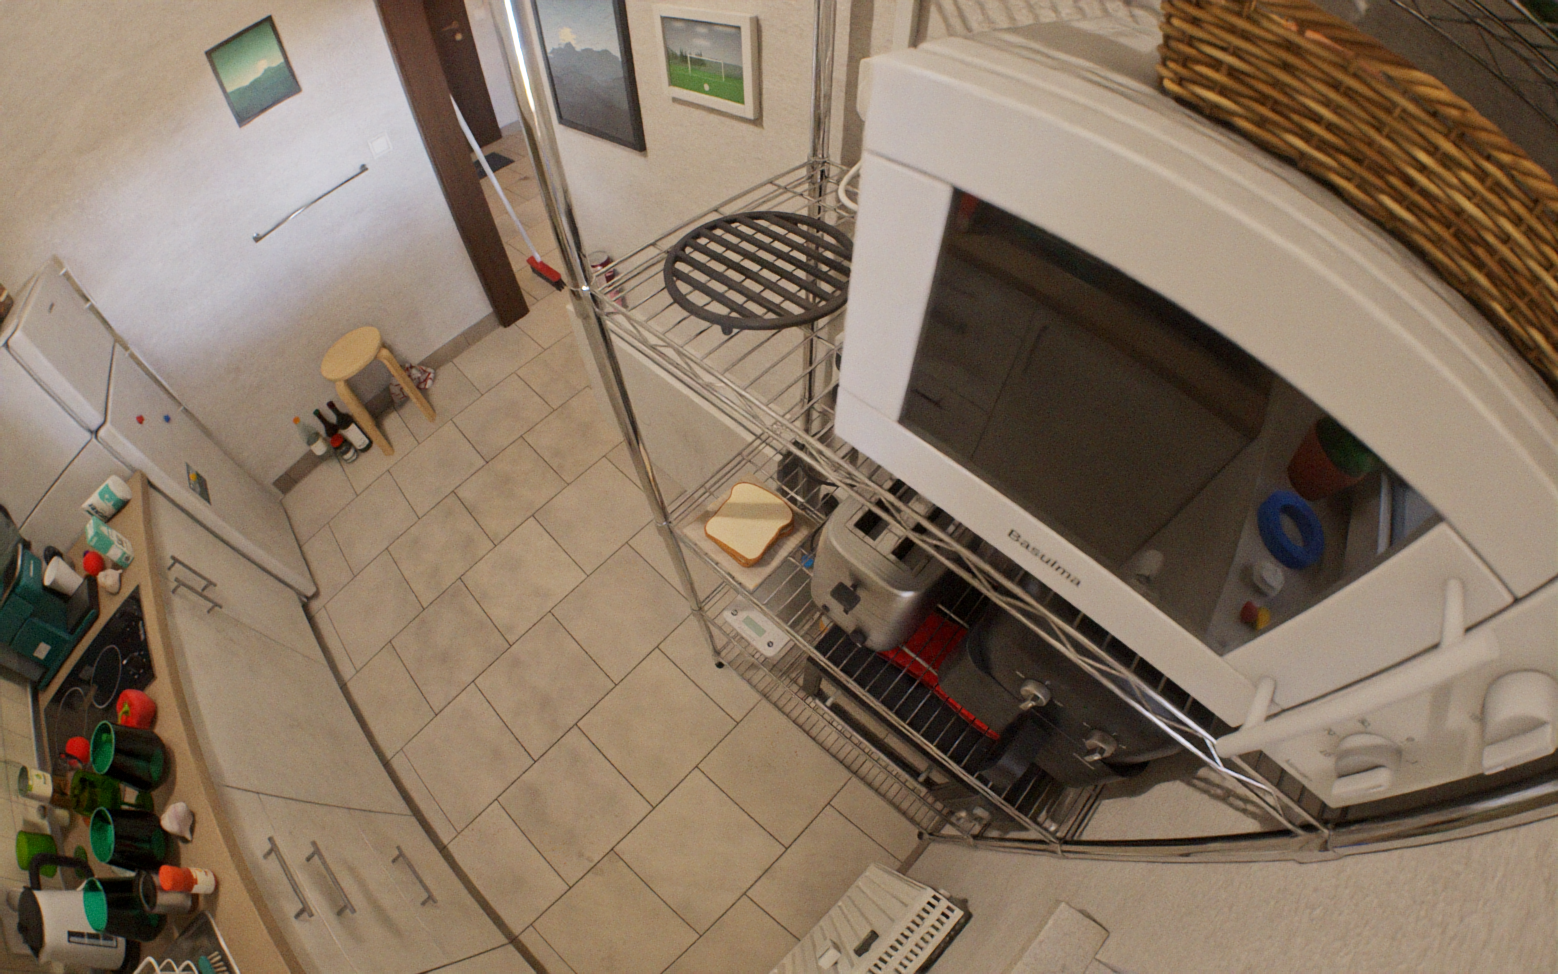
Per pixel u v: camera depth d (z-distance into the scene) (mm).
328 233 1554
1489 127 75
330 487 1970
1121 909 435
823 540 679
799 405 1049
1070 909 434
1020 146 169
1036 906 595
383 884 884
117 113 679
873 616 687
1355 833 217
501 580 1783
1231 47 140
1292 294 132
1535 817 96
